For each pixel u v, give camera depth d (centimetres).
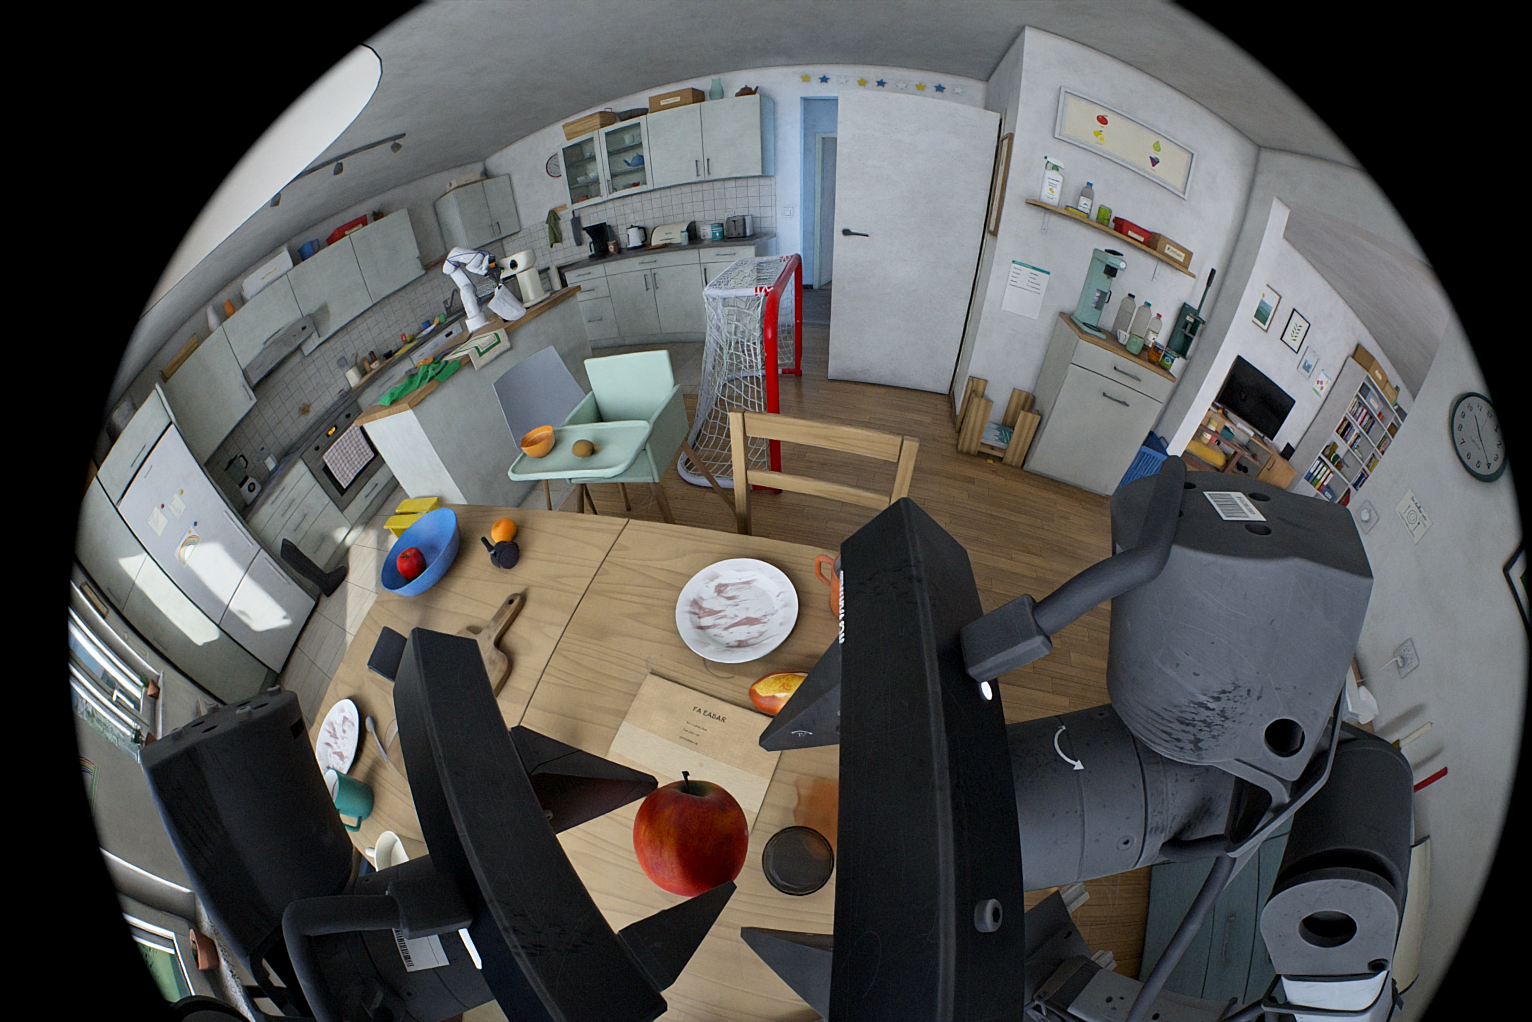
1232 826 6.7
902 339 224.0
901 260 178.2
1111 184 79.3
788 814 52.9
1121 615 8.6
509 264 129.7
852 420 229.2
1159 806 8.8
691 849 18.4
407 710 8.5
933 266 177.5
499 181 167.2
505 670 61.3
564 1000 5.1
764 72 113.5
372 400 169.3
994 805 6.9
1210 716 6.5
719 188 212.3
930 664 7.5
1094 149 66.5
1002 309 163.1
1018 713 137.1
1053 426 175.8
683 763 55.9
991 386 204.4
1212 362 116.4
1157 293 115.5
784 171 195.8
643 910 45.4
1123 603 8.3
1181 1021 13.0
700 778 54.8
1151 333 129.3
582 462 97.0
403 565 67.9
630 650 65.4
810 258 369.0
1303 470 195.0
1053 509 194.0
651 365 112.9
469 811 6.9
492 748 8.9
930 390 252.4
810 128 223.0
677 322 285.1
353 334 145.4
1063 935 38.4
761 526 182.0
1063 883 10.5
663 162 172.1
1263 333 144.7
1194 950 61.4
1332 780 5.1
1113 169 71.5
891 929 5.6
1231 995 38.9
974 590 10.6
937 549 10.0
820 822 52.3
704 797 20.9
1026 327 166.8
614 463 95.8
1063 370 153.1
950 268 176.1
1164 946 74.2
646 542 77.6
